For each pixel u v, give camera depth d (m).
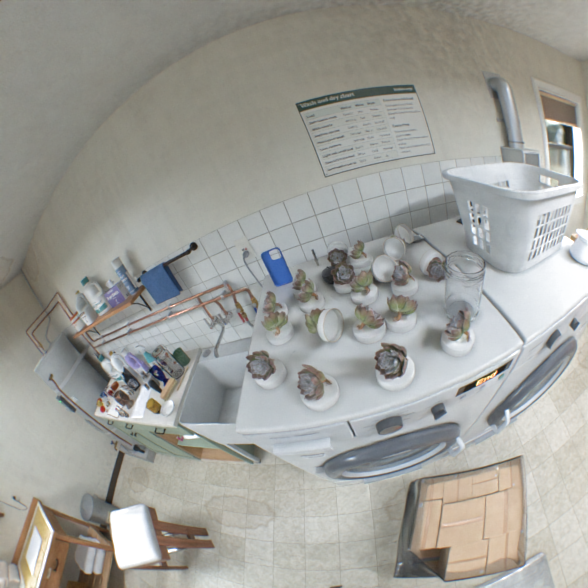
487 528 0.280
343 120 0.701
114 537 0.409
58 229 0.850
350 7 0.313
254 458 1.394
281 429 0.408
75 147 0.541
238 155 0.789
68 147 0.487
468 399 0.406
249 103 0.654
